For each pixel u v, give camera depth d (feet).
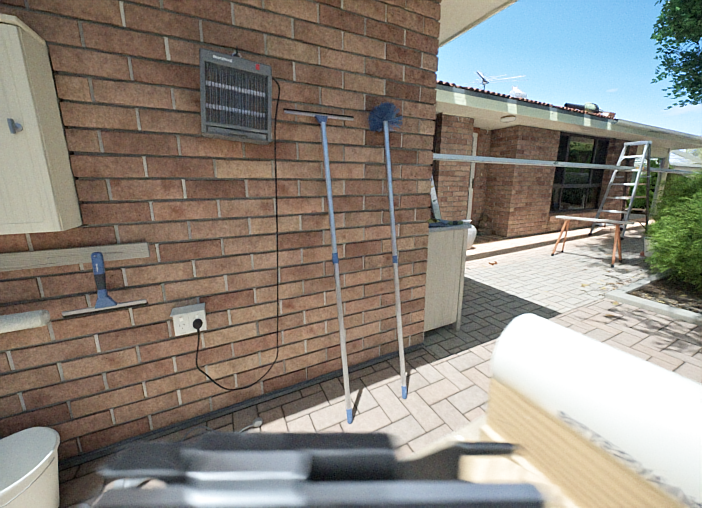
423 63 4.932
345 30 4.231
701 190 9.929
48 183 2.726
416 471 0.353
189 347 4.027
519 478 0.668
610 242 17.021
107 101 3.162
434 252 6.097
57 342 3.360
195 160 3.647
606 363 0.717
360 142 4.655
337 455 0.216
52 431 3.212
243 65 3.332
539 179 18.563
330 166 4.491
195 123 3.570
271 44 3.800
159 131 3.430
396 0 4.492
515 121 16.065
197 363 4.117
